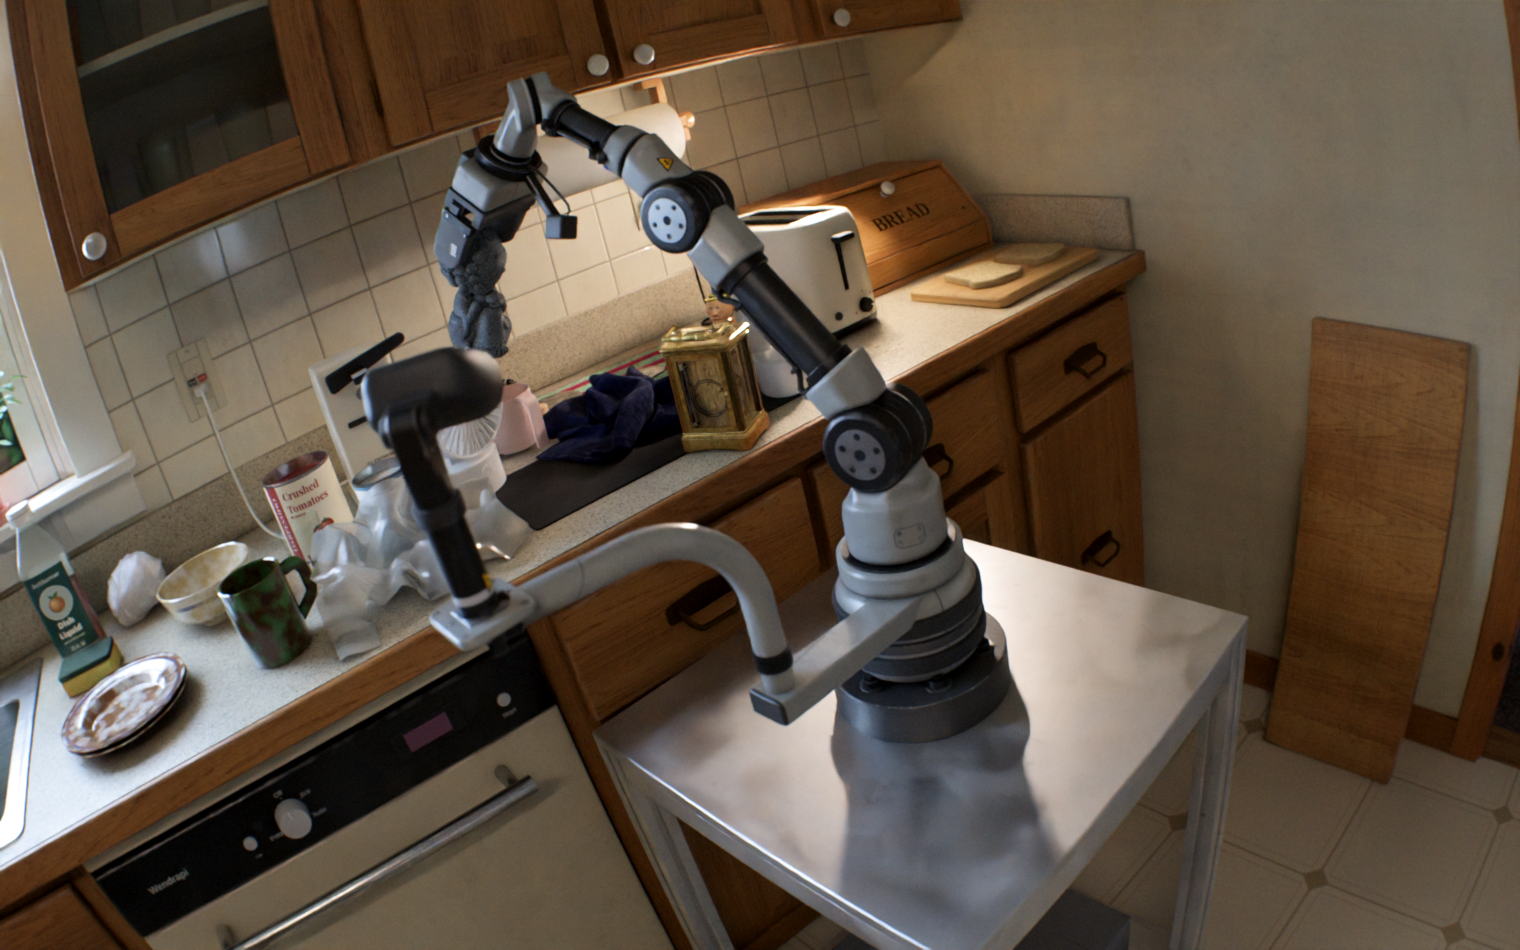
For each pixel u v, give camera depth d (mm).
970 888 685
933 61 1774
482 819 940
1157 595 969
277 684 865
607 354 1660
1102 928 1117
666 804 915
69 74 749
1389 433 1293
